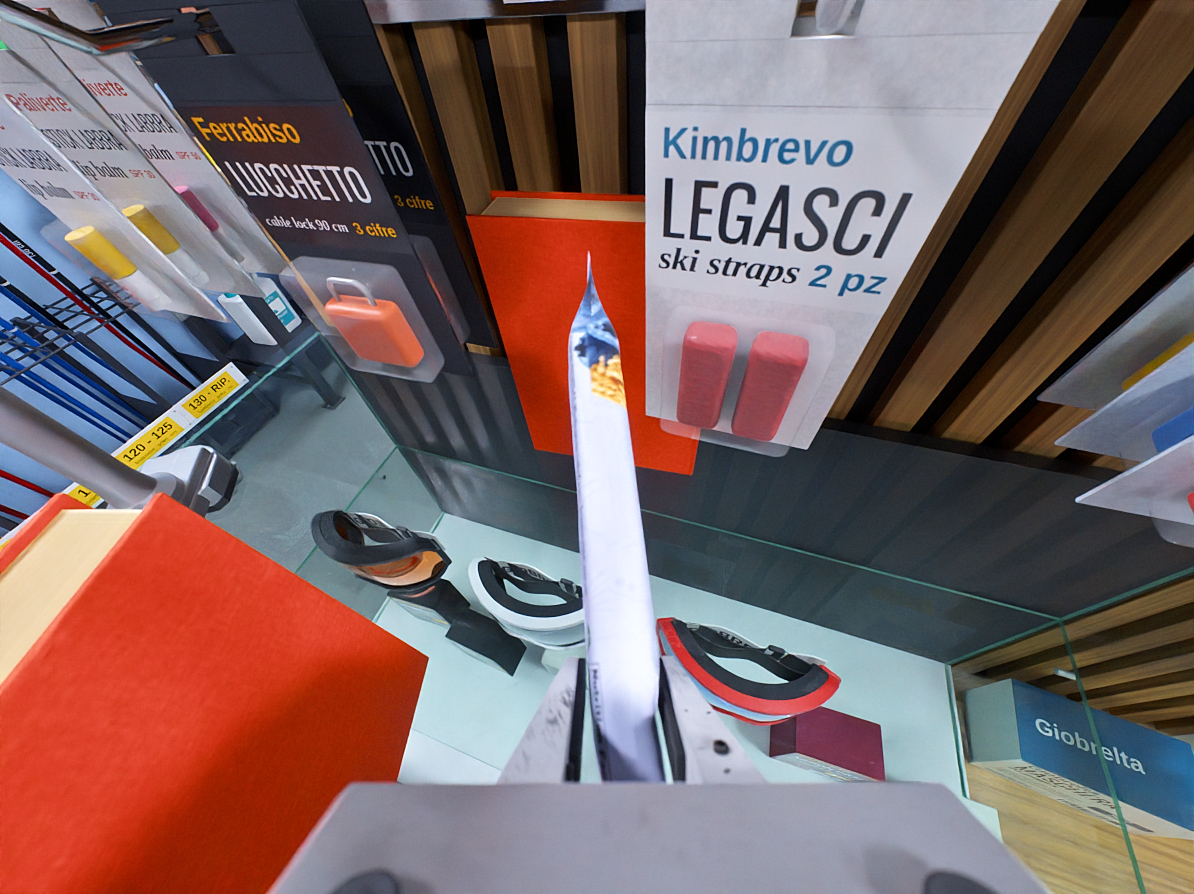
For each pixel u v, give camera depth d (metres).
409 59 0.309
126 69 0.255
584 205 0.234
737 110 0.121
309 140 0.175
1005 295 0.282
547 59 0.283
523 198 0.246
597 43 0.253
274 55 0.152
